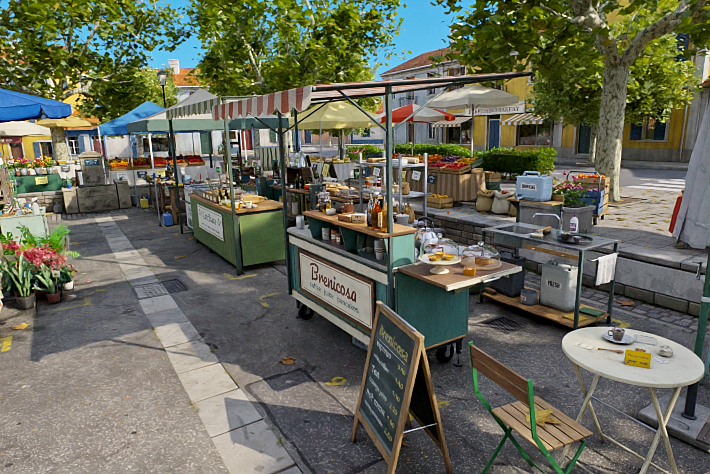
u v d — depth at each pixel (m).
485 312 4.691
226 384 3.486
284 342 4.150
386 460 2.380
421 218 3.414
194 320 4.700
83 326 4.630
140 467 2.634
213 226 6.861
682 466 2.522
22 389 3.493
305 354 3.915
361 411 2.731
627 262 4.930
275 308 4.959
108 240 8.482
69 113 5.485
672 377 2.055
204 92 10.957
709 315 4.351
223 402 3.250
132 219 10.553
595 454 2.633
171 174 12.440
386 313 2.572
